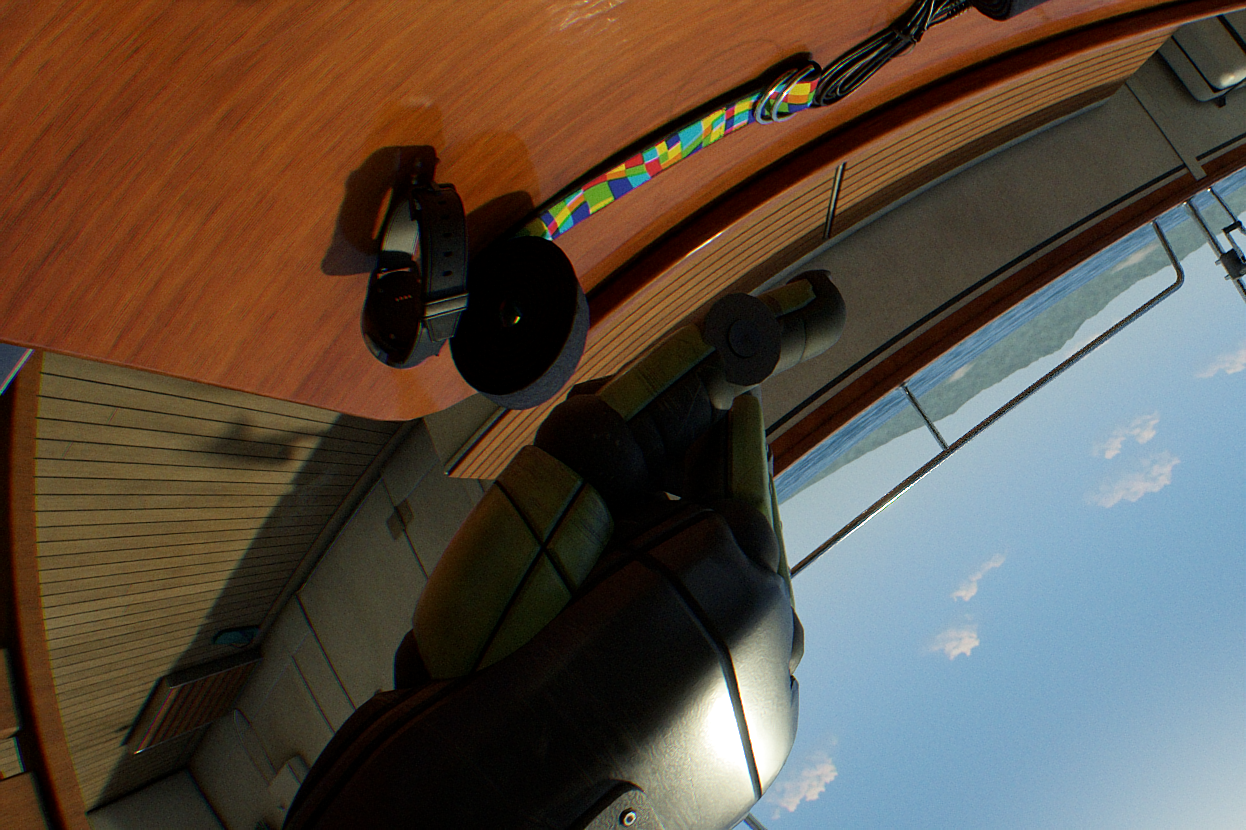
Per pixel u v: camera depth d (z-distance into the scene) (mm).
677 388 94
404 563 1194
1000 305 1953
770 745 103
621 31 173
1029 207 2021
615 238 327
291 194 75
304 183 79
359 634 1071
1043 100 1689
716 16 212
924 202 1897
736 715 89
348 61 67
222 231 54
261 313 87
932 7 318
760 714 97
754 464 109
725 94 281
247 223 62
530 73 149
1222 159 2315
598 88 194
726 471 103
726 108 287
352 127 85
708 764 84
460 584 57
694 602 81
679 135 276
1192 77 2170
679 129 271
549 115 181
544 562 66
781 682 102
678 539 84
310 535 909
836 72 344
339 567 1050
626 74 201
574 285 241
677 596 79
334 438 838
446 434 905
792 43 279
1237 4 589
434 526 1260
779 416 1727
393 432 1123
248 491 555
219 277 60
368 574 1115
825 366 1779
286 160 66
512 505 66
